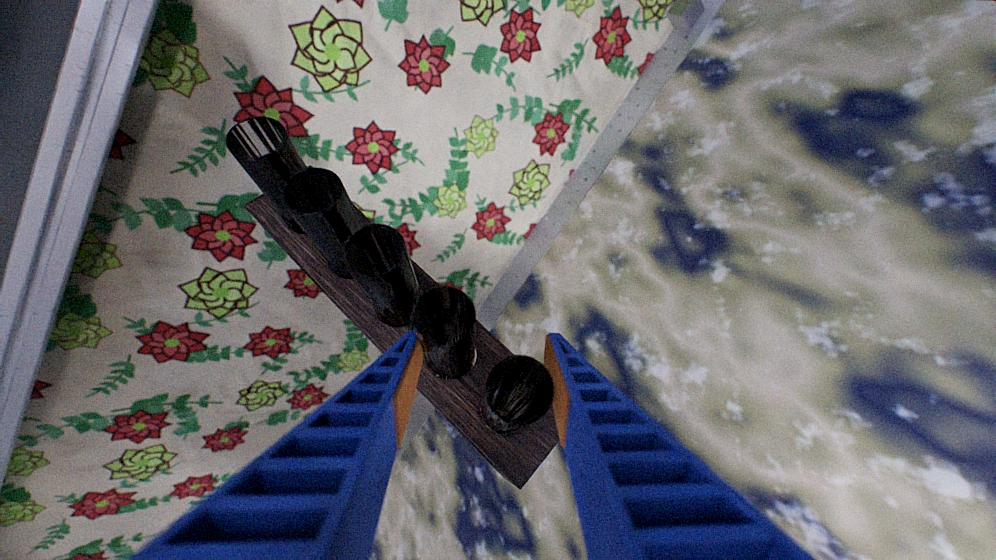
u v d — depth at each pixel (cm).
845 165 44.6
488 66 54.3
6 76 80.5
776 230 47.8
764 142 51.3
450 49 50.6
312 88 45.6
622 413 9.7
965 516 32.6
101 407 54.3
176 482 68.3
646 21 62.7
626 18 60.6
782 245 46.9
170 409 59.8
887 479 36.2
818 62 49.3
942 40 41.5
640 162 63.7
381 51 46.9
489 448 15.9
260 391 66.2
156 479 65.8
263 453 7.6
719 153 55.1
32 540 60.6
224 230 49.4
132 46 34.0
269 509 6.5
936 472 34.3
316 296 61.3
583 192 70.5
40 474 55.4
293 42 42.3
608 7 58.1
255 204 19.2
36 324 41.9
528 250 76.3
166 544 5.8
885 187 41.7
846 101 46.1
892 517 35.4
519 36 54.0
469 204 65.8
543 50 56.9
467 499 70.7
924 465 34.9
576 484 9.3
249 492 7.2
